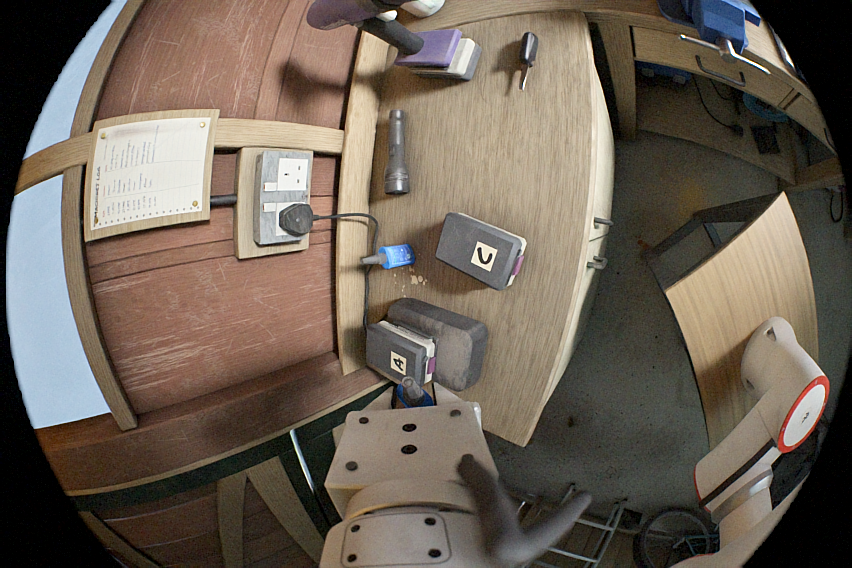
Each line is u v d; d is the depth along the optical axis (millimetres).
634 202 938
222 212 383
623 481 1045
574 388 1226
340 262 550
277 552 557
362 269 600
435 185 466
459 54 341
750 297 234
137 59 126
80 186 124
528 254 391
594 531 1038
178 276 338
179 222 295
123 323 250
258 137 361
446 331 437
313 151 467
